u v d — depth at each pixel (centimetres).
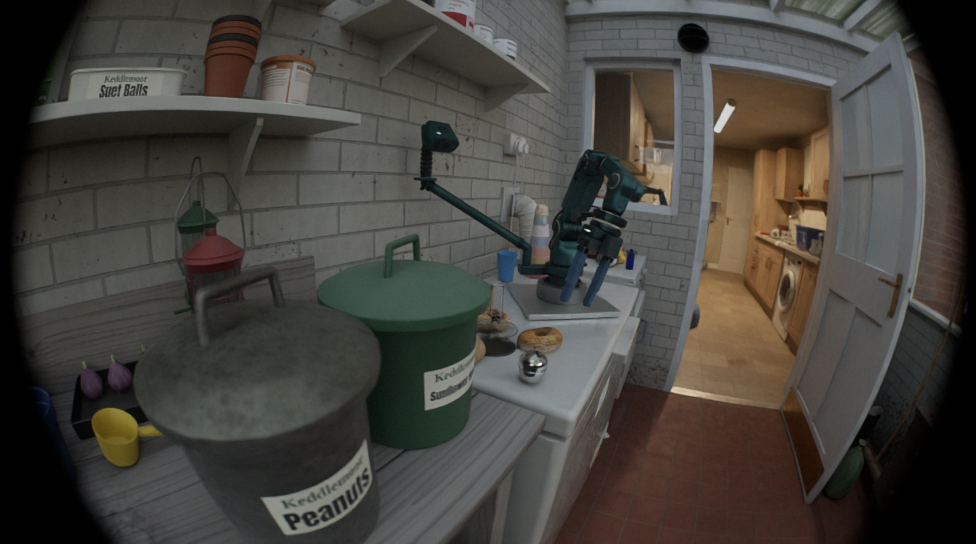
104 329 26.4
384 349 30.4
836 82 93.0
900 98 40.2
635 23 160.2
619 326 81.6
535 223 122.2
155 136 34.2
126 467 15.0
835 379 88.4
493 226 91.7
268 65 40.5
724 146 516.3
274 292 22.3
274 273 21.9
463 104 108.7
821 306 120.7
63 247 19.9
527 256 96.0
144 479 15.5
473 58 87.9
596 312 86.3
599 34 173.4
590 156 73.6
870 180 75.3
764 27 117.1
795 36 106.6
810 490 69.0
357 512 19.5
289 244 64.0
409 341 30.6
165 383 11.7
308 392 15.5
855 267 88.4
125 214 31.6
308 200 66.7
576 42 182.1
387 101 80.6
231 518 13.9
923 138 58.8
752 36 123.5
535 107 157.7
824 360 105.0
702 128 154.1
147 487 14.8
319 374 16.9
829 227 131.6
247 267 53.5
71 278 21.7
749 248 424.4
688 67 150.5
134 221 33.4
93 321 24.4
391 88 80.7
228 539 15.1
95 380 20.7
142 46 25.7
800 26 99.8
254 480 13.1
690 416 155.6
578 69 185.3
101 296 27.7
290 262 61.2
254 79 48.8
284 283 60.4
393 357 30.6
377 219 85.5
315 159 66.2
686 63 150.6
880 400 82.3
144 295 34.1
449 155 107.1
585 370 60.0
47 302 16.2
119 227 30.7
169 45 30.6
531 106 153.7
